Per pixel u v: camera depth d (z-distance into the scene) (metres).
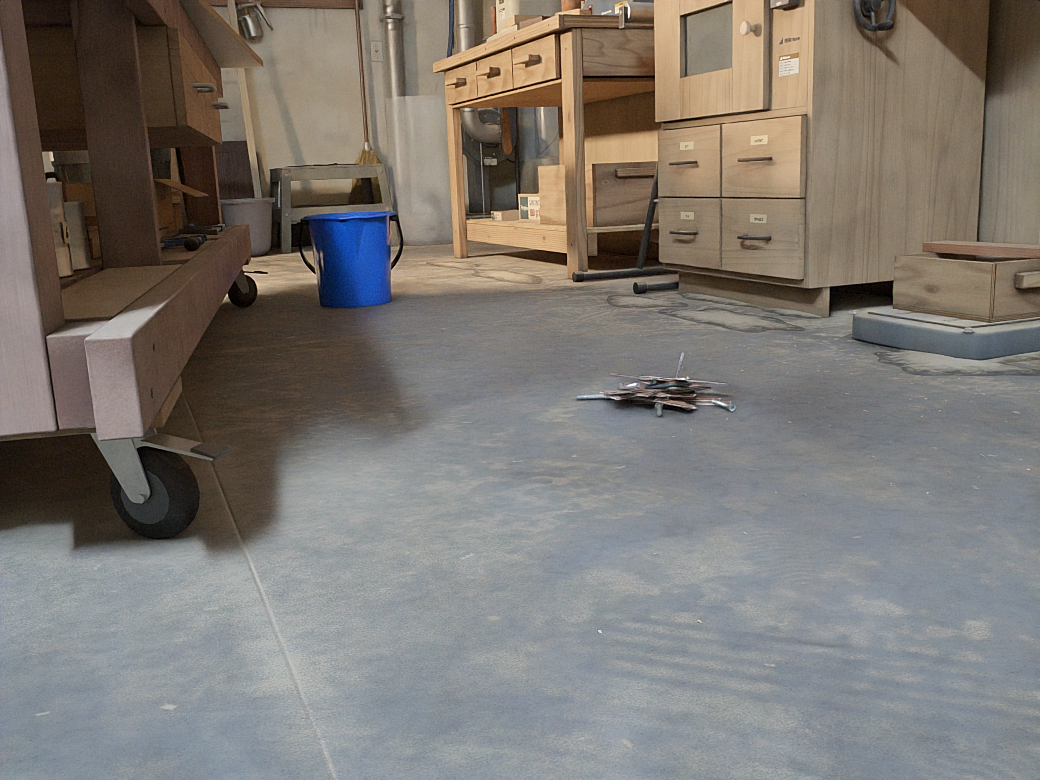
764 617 0.821
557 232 3.627
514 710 0.694
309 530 1.071
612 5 3.501
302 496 1.188
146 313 0.984
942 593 0.853
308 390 1.795
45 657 0.803
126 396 0.848
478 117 5.724
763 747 0.638
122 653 0.804
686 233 2.717
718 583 0.892
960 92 2.407
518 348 2.139
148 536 1.061
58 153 4.417
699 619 0.822
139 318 0.948
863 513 1.054
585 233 3.399
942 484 1.136
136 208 1.617
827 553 0.950
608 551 0.977
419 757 0.643
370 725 0.683
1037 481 1.133
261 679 0.752
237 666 0.774
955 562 0.917
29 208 0.858
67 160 4.402
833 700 0.690
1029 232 2.417
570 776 0.616
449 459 1.319
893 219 2.400
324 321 2.678
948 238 2.474
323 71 6.012
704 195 2.669
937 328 1.853
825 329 2.221
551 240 3.685
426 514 1.107
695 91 2.652
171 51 1.694
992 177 2.498
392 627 0.831
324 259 2.938
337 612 0.864
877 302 2.608
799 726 0.660
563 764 0.629
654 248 4.095
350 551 1.005
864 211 2.363
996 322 1.853
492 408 1.598
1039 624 0.789
